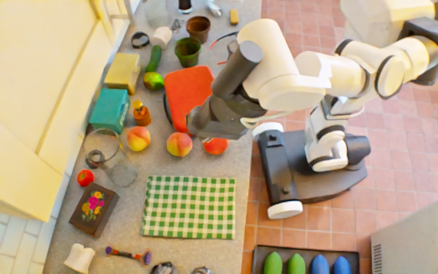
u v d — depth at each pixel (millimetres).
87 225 876
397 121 2137
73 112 429
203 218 925
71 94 418
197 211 936
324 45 2523
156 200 955
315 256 1695
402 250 1320
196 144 1056
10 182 304
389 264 1420
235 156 1031
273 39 402
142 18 1391
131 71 1123
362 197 1866
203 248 885
